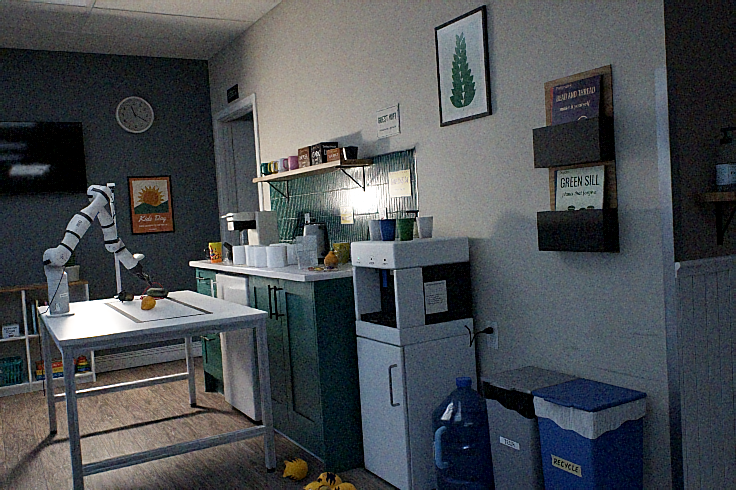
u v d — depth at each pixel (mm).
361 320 2959
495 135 2708
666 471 2132
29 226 5205
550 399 2139
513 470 2361
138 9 4394
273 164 4262
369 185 3617
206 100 5889
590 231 2227
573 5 2310
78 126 5307
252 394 3741
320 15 3957
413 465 2720
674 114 2040
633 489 2121
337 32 3793
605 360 2310
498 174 2711
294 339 3209
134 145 5590
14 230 5154
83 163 5329
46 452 3564
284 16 4404
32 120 5209
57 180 5236
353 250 2958
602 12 2207
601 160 2195
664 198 2059
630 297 2199
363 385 2976
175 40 5187
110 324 2972
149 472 3179
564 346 2471
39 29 4707
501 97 2660
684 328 2076
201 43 5321
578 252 2377
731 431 2204
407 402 2708
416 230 2950
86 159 5406
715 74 2143
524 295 2634
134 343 2774
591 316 2349
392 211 3436
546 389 2236
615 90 2187
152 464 3284
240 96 5244
